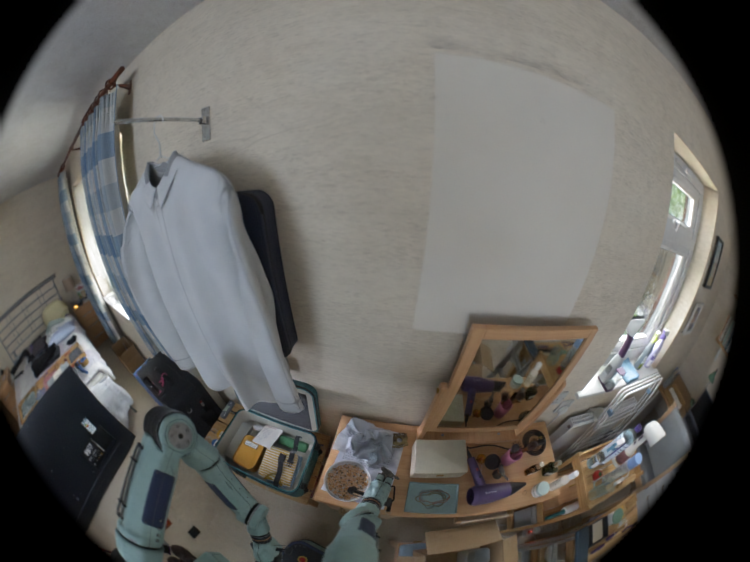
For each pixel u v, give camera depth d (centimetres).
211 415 96.5
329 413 89.9
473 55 28.2
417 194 43.6
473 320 52.7
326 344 68.0
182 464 87.1
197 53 36.1
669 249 31.5
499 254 44.3
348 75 35.8
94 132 40.2
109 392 84.7
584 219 34.8
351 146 42.3
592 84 20.5
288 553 23.3
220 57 36.6
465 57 28.9
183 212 37.4
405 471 59.7
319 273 57.0
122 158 61.0
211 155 49.5
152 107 45.6
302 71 36.7
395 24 28.5
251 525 26.5
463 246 45.7
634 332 42.6
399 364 65.0
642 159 21.2
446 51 29.3
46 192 80.9
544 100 27.7
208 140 47.7
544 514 33.1
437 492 49.5
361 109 38.6
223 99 42.0
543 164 33.7
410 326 57.7
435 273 49.8
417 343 59.8
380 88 35.9
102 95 35.1
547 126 30.0
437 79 32.6
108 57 23.6
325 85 37.5
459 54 28.9
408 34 29.2
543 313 46.9
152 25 24.6
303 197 49.3
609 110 21.2
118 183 49.7
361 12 28.2
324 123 41.2
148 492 12.6
